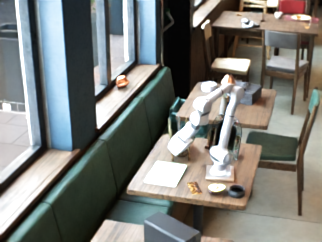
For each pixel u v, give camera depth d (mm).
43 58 2753
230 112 2824
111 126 3317
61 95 2811
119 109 3499
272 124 5385
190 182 2873
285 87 6346
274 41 5384
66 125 2876
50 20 2656
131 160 3495
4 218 2343
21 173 2710
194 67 5681
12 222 2321
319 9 10310
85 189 2867
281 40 5339
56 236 2557
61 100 2823
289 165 3771
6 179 2583
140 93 3825
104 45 3636
